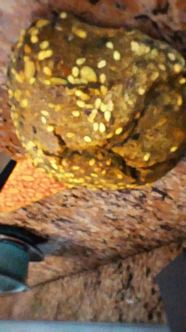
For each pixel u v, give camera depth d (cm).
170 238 26.6
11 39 13.1
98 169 12.6
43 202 26.9
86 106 11.4
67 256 39.5
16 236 34.3
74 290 42.8
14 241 37.1
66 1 11.1
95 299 35.4
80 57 11.1
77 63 11.1
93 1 10.9
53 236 34.1
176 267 7.4
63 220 29.3
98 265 39.5
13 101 13.6
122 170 13.3
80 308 38.0
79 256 38.2
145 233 27.1
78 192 23.6
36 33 11.0
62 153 13.5
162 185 19.8
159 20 10.9
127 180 13.9
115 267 34.6
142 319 25.5
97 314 33.1
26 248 38.2
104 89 11.1
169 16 10.7
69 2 11.1
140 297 27.3
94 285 37.5
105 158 12.6
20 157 21.3
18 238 33.9
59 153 13.5
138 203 22.7
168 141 12.6
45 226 32.0
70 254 38.4
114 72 11.1
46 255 41.7
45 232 33.6
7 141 20.0
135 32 10.9
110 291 33.0
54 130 12.6
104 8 11.0
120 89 11.0
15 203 25.3
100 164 12.6
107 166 12.6
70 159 13.1
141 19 11.0
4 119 18.1
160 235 26.6
